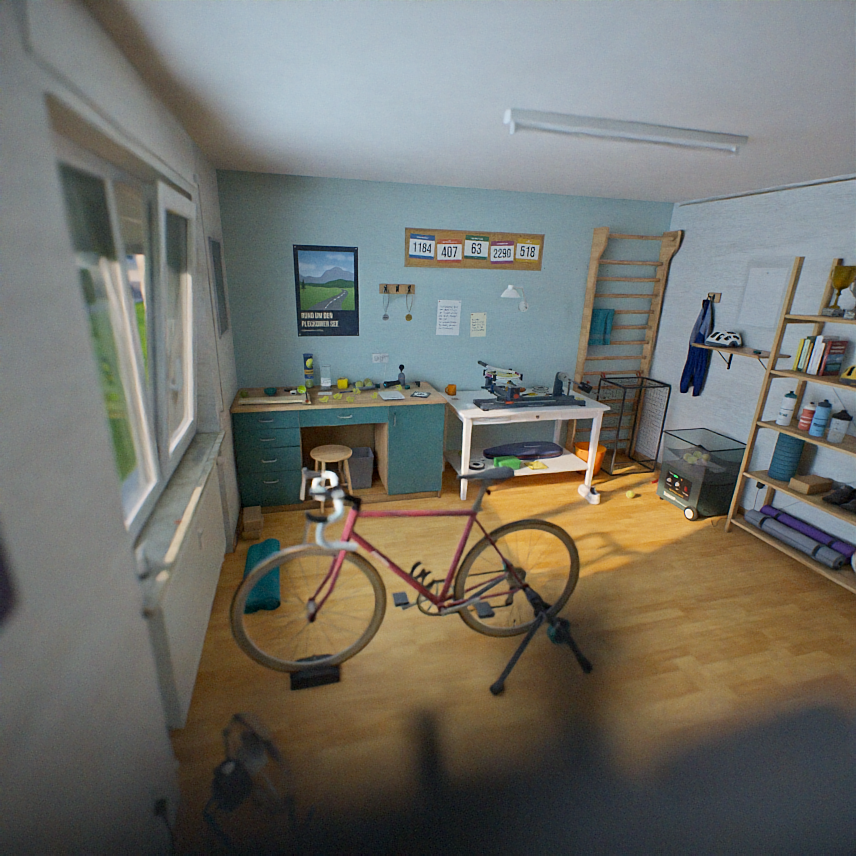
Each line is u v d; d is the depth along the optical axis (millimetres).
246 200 3456
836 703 274
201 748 59
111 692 1145
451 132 2304
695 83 1642
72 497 1009
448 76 1640
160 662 1685
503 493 4070
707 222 3982
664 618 2635
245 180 3415
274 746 59
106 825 50
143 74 1695
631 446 4886
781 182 3276
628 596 2807
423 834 62
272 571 2797
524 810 63
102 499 1158
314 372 3972
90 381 1129
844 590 2915
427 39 1381
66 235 1051
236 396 3593
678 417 4407
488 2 1183
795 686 2217
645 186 3558
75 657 982
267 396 3616
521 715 62
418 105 1938
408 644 2403
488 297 4149
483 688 67
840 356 2964
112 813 52
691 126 2112
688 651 2407
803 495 3031
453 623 2554
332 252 3708
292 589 2789
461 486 3908
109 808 52
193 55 1529
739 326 3749
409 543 3289
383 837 62
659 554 3240
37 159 947
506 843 60
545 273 4212
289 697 2090
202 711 2013
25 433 851
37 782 55
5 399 798
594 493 3985
